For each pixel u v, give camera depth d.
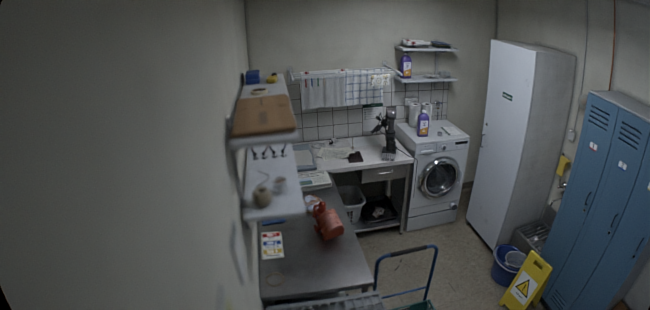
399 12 2.937
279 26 2.803
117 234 0.299
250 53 2.854
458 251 2.956
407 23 2.996
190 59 0.740
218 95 1.144
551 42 2.362
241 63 2.171
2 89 0.123
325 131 3.305
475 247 2.975
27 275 0.127
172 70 0.587
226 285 0.834
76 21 0.226
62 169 0.208
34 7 0.149
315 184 2.464
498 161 2.670
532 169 2.441
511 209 2.581
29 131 0.161
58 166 0.202
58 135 0.206
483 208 2.958
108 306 0.235
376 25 2.956
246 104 1.562
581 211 1.730
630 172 1.265
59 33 0.198
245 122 1.327
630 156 1.265
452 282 2.591
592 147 1.617
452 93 3.398
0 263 0.100
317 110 3.200
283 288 1.587
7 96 0.130
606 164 1.487
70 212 0.212
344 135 3.362
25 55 0.149
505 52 2.356
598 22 1.713
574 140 2.251
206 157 0.855
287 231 2.034
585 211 1.687
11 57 0.130
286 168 1.715
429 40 3.106
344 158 2.947
